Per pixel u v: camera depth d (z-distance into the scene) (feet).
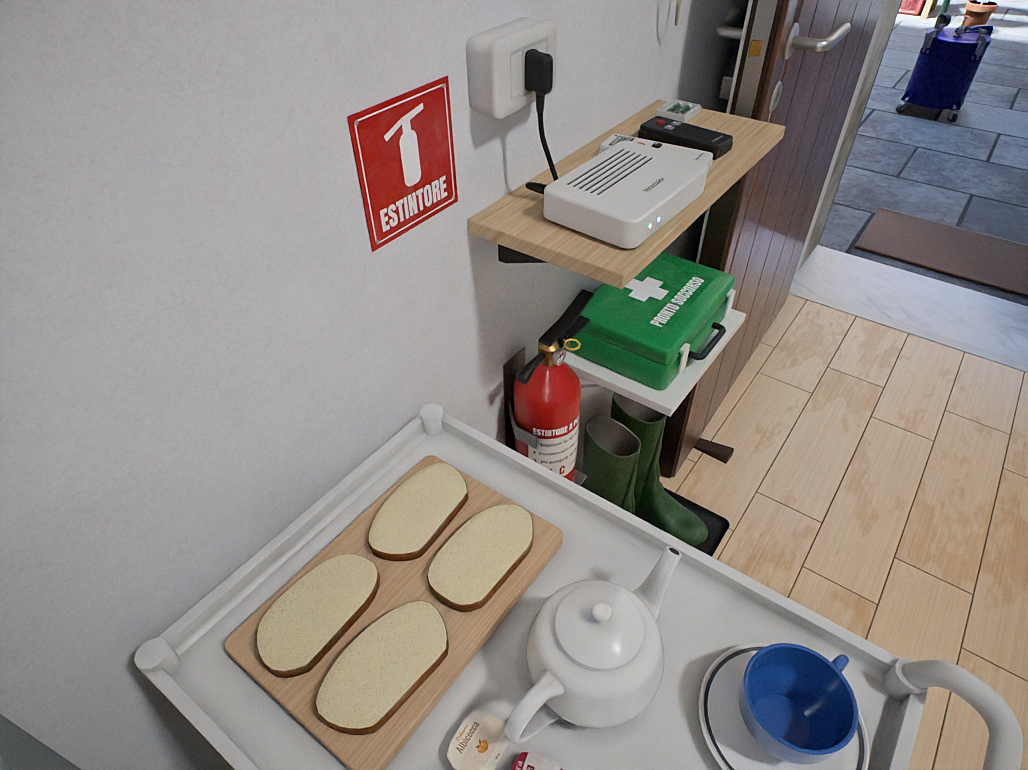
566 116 2.886
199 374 1.853
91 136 1.386
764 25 3.172
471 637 1.995
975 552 4.970
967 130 11.114
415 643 1.937
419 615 2.003
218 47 1.529
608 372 3.621
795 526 5.178
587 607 1.730
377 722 1.774
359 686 1.845
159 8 1.394
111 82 1.376
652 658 1.693
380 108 1.995
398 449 2.605
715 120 3.320
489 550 2.172
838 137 6.015
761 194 4.162
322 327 2.178
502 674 1.962
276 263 1.918
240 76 1.601
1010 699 4.162
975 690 1.688
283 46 1.662
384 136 2.054
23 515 1.596
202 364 1.848
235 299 1.852
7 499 1.548
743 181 3.699
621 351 3.491
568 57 2.716
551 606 1.797
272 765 1.785
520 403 3.301
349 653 1.917
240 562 2.311
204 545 2.135
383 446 2.564
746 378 6.492
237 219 1.754
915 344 6.843
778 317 7.233
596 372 3.623
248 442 2.112
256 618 2.053
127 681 2.095
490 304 2.999
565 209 2.435
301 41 1.697
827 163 6.052
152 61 1.425
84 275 1.489
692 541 4.934
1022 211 8.964
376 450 2.721
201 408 1.906
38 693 1.836
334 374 2.320
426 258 2.483
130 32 1.367
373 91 1.956
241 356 1.950
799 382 6.434
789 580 4.825
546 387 3.211
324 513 2.373
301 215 1.923
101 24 1.319
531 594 2.157
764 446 5.815
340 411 2.429
